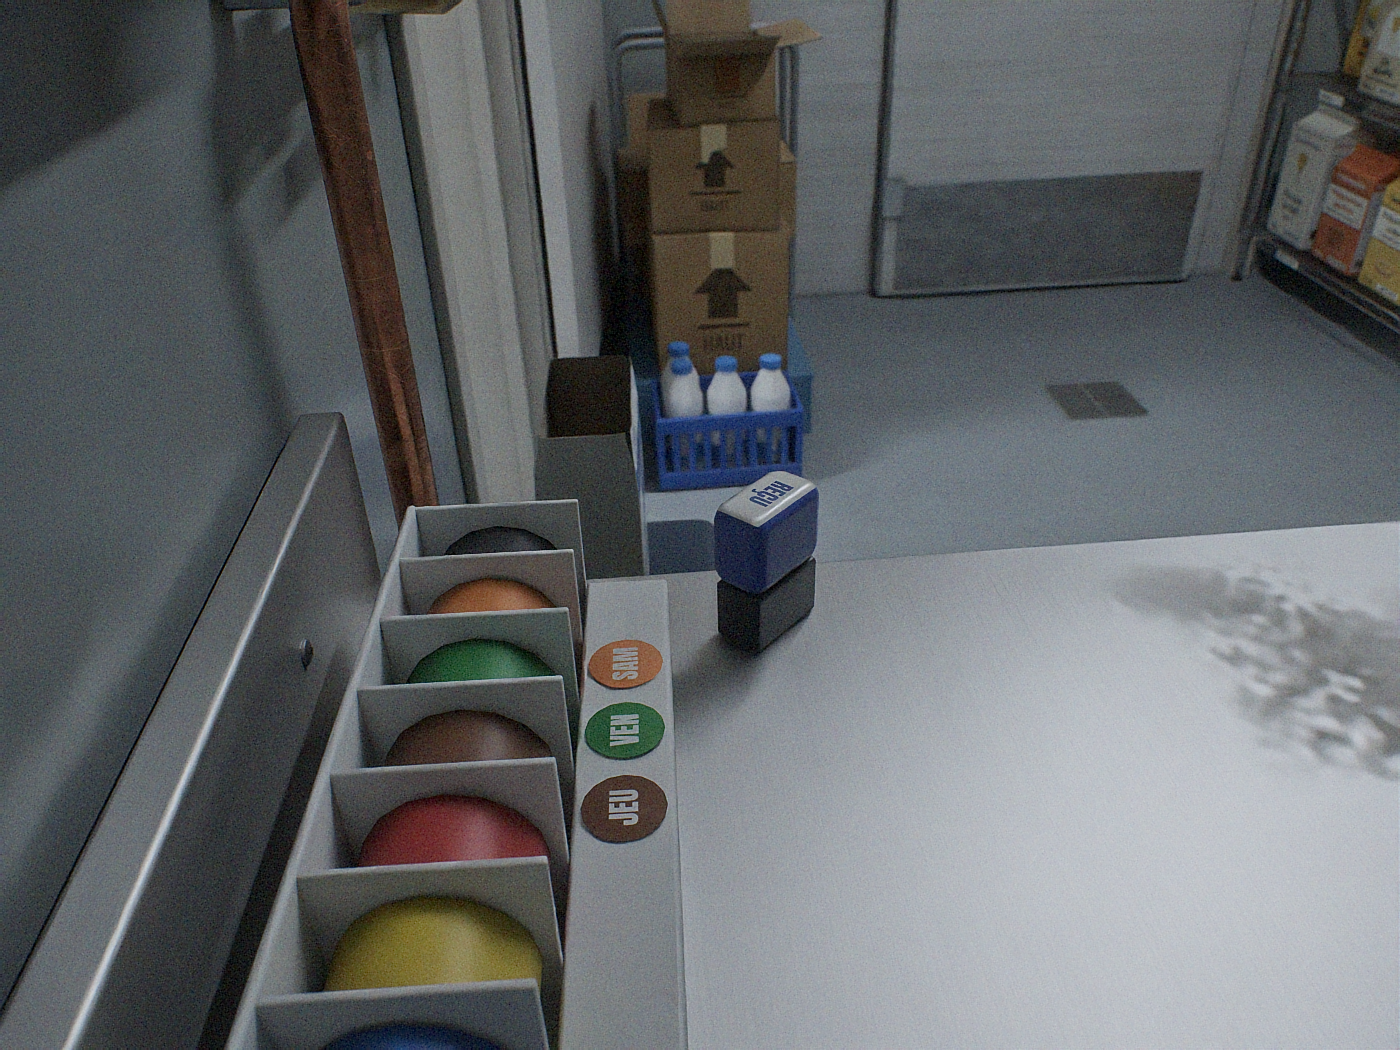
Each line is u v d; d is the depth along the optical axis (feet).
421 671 1.284
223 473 1.309
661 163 6.983
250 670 1.124
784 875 1.254
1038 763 1.394
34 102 0.938
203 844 0.979
